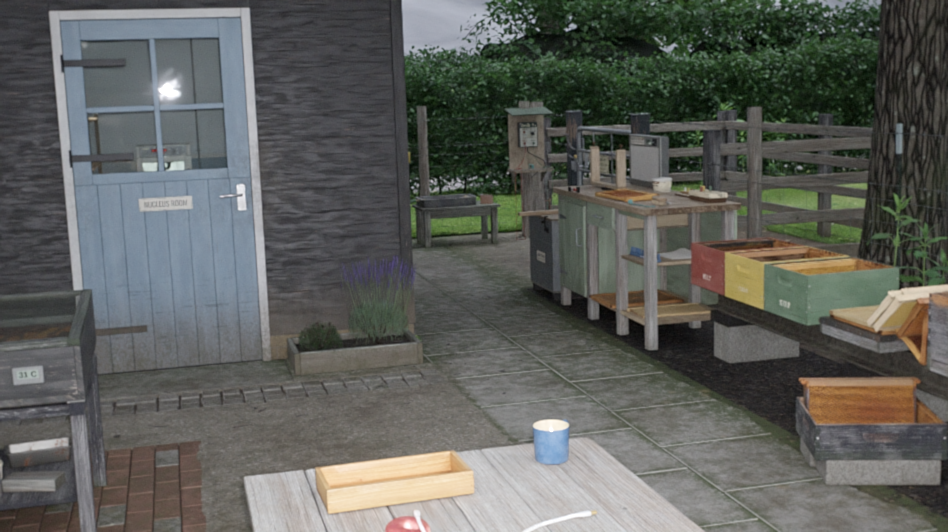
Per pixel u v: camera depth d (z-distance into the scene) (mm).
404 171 7012
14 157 6448
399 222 7053
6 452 4463
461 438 5315
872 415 4824
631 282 7853
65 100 6460
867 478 4536
